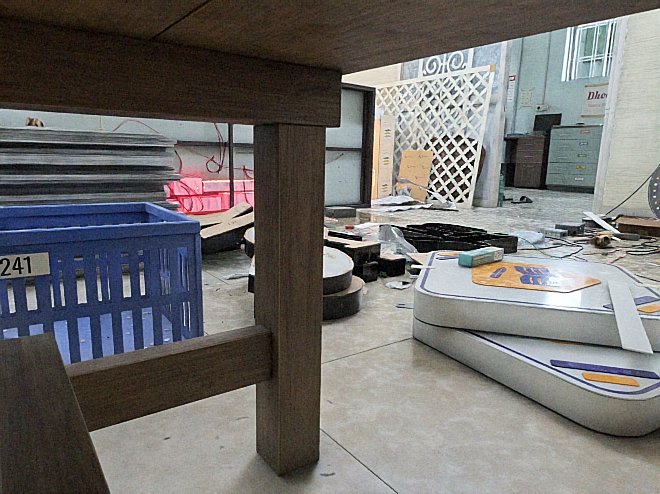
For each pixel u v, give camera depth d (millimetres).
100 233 746
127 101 390
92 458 226
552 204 4310
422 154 4101
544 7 286
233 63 437
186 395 484
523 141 6792
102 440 620
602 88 6379
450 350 899
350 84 3300
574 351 794
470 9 293
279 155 482
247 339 515
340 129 3438
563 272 1082
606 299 881
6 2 301
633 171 2949
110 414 441
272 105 468
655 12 2773
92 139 1342
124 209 1100
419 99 4226
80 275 1431
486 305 854
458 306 869
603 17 303
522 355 772
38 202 1339
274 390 542
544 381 723
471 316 866
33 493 202
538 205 4176
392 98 4525
